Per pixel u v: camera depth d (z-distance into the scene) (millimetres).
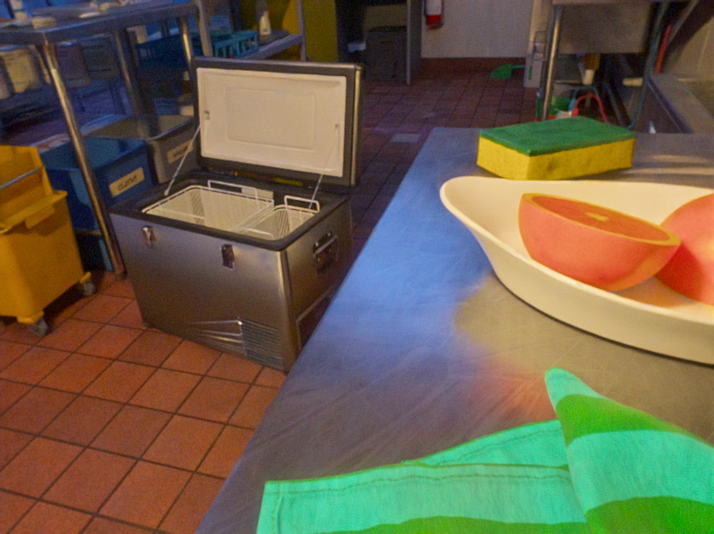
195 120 1860
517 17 4847
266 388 1561
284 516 190
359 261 345
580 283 249
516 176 423
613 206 348
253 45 3057
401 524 179
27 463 1376
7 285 1717
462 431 221
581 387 201
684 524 168
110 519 1228
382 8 5095
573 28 2403
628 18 2327
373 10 5126
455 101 4261
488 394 238
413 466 197
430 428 223
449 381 246
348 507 190
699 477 161
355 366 258
